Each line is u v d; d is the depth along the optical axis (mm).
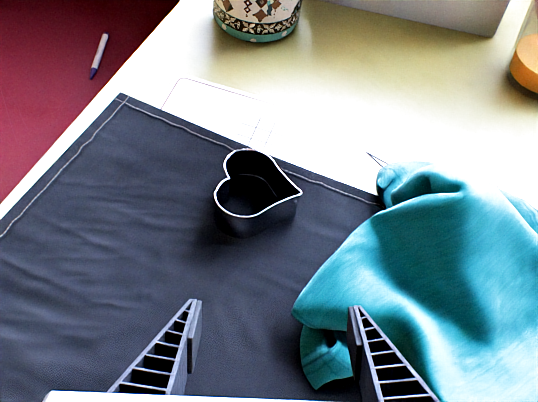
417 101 530
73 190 446
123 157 467
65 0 1012
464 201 379
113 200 444
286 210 438
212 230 437
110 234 428
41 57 935
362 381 249
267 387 378
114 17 999
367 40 568
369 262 395
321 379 377
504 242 401
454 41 578
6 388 364
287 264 427
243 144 484
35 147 839
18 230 424
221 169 468
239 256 427
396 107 523
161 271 416
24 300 396
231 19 537
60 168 456
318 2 593
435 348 370
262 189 461
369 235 401
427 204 385
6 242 418
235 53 544
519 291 407
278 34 547
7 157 826
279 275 422
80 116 488
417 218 389
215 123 496
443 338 384
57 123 866
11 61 925
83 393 182
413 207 390
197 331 270
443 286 398
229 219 421
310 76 535
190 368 256
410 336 372
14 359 374
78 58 941
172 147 476
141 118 490
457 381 374
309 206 456
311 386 380
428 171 395
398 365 234
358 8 593
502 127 521
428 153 497
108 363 377
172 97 507
